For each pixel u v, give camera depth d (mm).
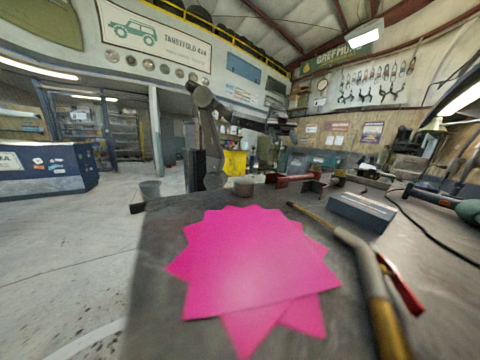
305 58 4020
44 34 1374
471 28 1609
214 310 89
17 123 1939
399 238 191
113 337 489
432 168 1076
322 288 110
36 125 2076
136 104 4192
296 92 4133
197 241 159
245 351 68
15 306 536
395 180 905
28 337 458
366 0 2096
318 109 3876
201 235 169
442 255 150
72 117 2398
